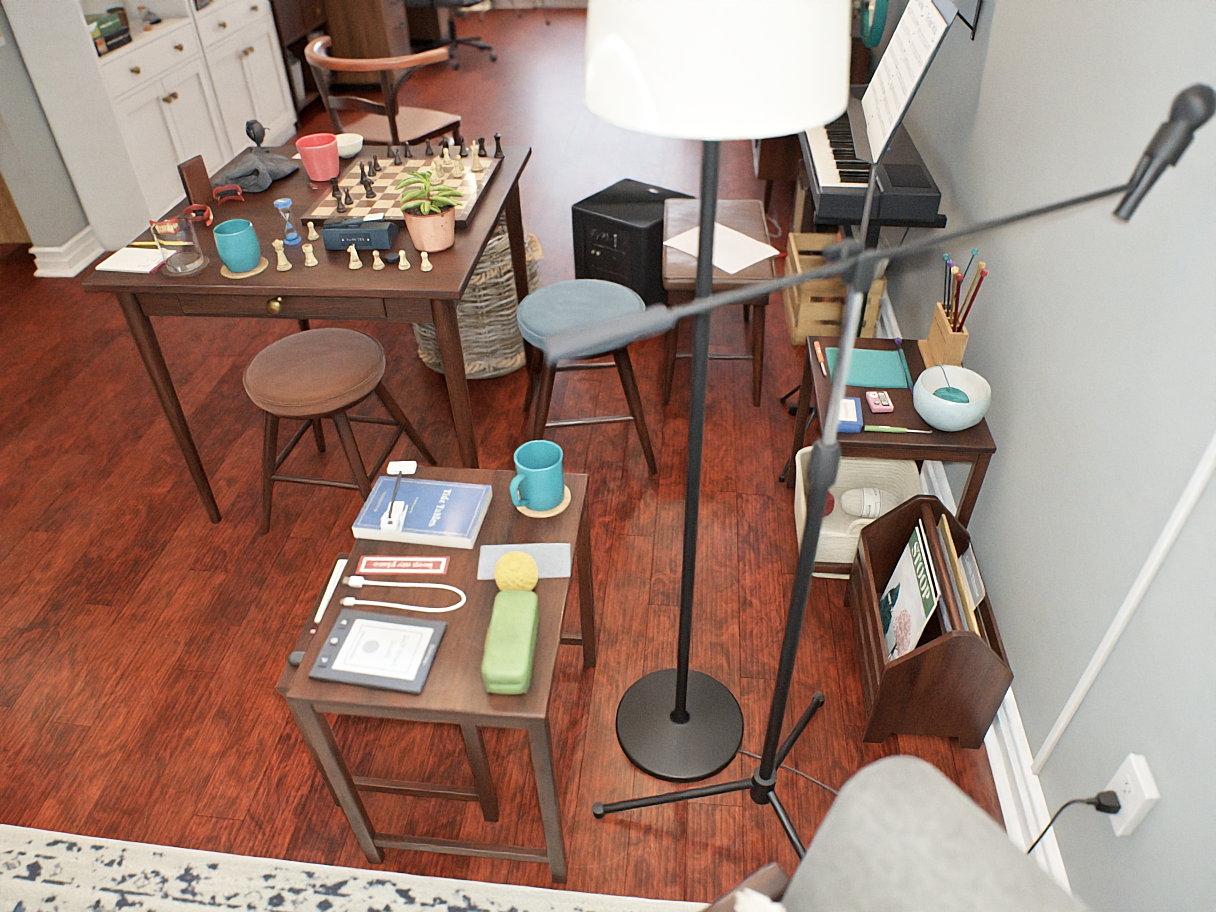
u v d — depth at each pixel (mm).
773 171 3524
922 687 1584
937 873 767
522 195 3981
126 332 3082
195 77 3771
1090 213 1421
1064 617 1458
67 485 2406
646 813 1613
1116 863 1225
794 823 1589
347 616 1290
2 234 3442
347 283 1732
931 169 2430
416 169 2173
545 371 2219
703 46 795
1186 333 1123
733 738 1714
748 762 1692
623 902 1478
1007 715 1638
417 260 1806
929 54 1589
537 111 4981
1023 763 1550
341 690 1196
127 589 2087
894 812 814
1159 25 1204
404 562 1387
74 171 3408
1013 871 767
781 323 3019
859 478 2242
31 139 3217
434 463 2445
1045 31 1627
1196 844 1033
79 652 1934
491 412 2637
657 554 2149
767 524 2224
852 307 887
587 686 1843
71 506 2334
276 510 2306
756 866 1527
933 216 2097
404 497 1478
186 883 1510
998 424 1825
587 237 3042
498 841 1575
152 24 3591
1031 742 1562
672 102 832
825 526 2198
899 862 785
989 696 1583
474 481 1544
